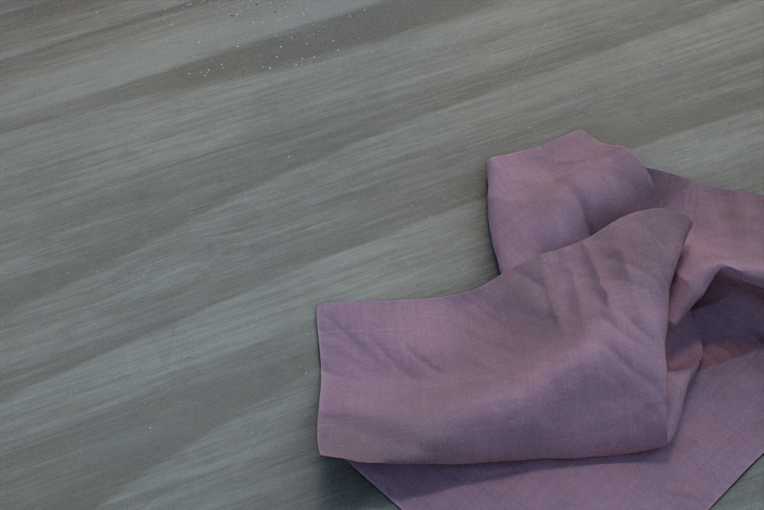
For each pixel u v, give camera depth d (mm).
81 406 561
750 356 574
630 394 535
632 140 641
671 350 570
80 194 622
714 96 657
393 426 532
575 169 610
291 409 561
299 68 666
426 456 527
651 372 534
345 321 583
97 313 586
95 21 683
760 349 576
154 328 582
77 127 644
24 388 566
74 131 643
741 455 549
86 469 545
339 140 641
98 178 627
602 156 606
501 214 602
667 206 616
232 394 564
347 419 540
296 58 670
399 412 539
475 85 660
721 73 665
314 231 611
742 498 540
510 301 576
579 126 646
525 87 660
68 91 657
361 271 599
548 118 649
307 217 615
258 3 690
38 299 590
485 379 551
